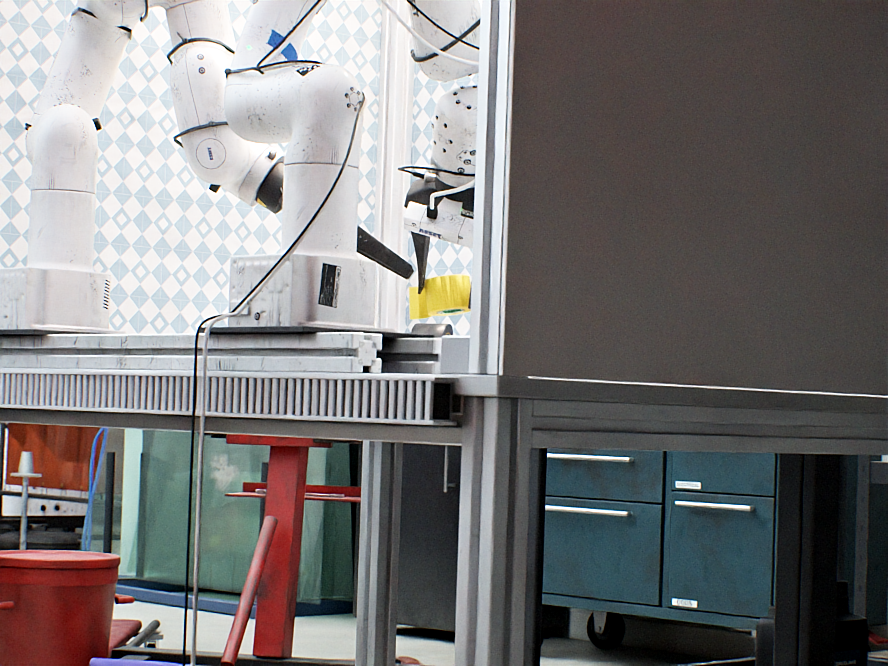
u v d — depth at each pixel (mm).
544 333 1911
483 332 1901
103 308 2555
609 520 5838
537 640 3502
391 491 3268
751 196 2116
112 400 2274
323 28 3242
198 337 2233
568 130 1933
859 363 2240
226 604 7035
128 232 2994
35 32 2890
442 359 1936
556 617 6634
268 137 2242
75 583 4408
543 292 1910
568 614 6695
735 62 2099
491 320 1888
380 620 3245
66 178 2542
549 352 1915
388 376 1941
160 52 3033
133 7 2577
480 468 1917
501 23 1898
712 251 2074
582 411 1968
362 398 1972
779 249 2147
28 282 2487
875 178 2261
